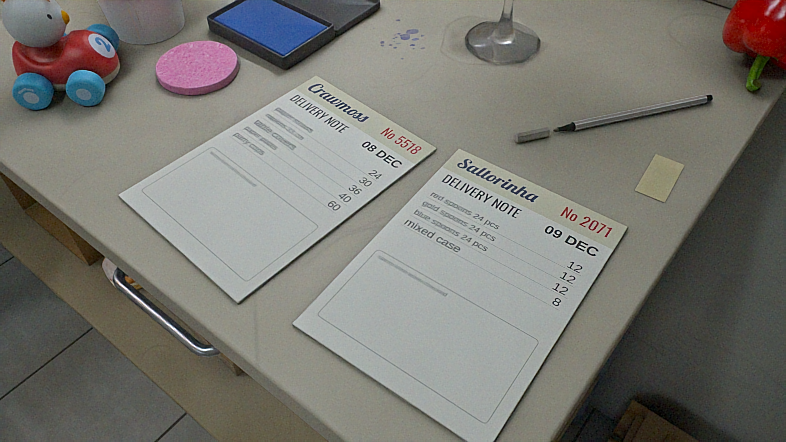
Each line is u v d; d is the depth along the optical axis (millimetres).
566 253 457
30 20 527
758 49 557
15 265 1578
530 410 383
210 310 429
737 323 949
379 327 417
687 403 1134
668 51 624
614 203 493
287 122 551
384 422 378
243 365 419
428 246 462
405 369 397
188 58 602
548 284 440
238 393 1122
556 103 573
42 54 560
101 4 606
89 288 1268
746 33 562
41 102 558
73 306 1241
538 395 390
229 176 508
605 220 478
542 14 668
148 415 1325
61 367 1397
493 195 495
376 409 384
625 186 505
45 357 1413
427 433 374
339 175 509
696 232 896
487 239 466
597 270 448
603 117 549
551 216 481
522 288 438
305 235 468
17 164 521
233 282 441
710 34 643
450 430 373
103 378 1379
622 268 452
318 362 404
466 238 466
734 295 921
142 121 556
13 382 1374
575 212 483
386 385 390
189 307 431
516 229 472
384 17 665
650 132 547
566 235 468
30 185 508
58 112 564
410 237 467
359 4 675
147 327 1210
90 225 478
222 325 422
